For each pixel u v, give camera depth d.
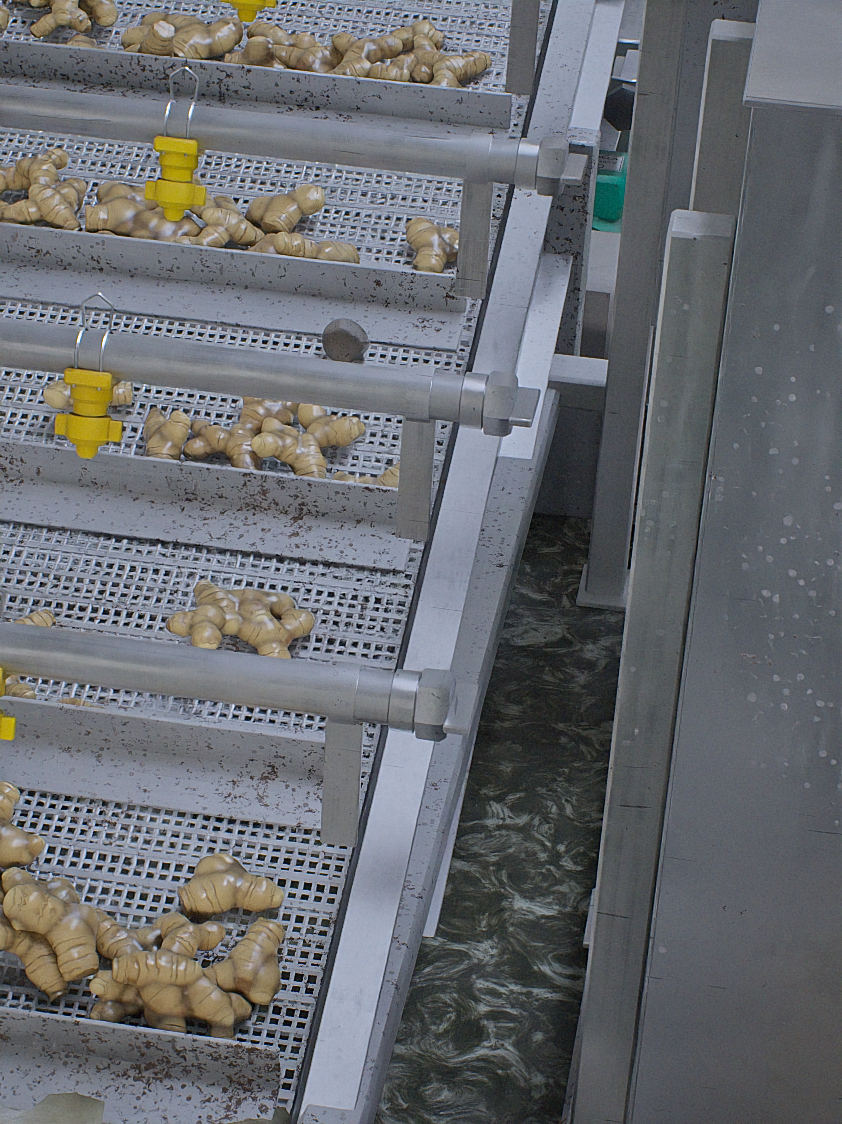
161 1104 1.740
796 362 1.188
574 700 2.295
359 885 1.729
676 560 1.296
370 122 2.458
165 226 2.316
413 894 1.802
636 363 2.029
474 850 2.101
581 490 2.575
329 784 1.745
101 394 1.926
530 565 2.493
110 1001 1.778
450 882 2.063
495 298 2.127
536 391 1.915
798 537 1.229
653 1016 1.371
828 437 1.203
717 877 1.324
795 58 1.171
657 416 1.261
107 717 1.923
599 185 2.853
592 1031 1.438
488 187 2.100
